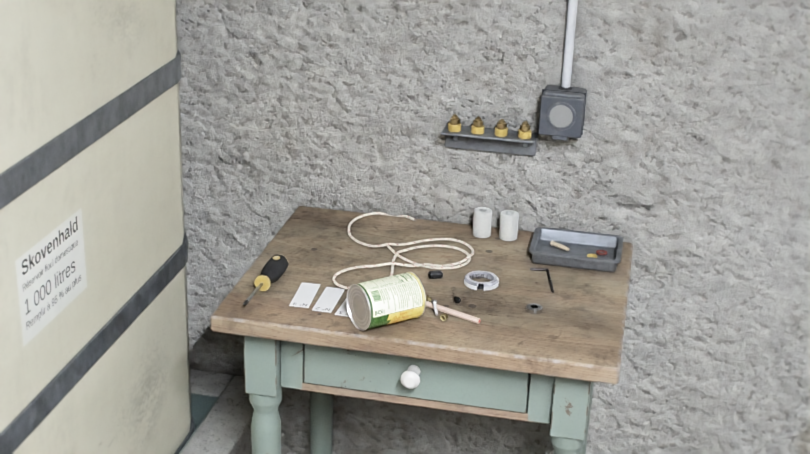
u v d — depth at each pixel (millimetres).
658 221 2306
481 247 2275
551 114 2195
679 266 2323
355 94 2336
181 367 2350
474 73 2274
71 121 1785
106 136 1907
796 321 2321
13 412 1710
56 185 1761
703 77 2187
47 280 1765
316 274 2144
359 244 2269
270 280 2072
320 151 2393
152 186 2110
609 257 2245
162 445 2297
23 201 1671
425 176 2367
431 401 2033
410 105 2322
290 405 2631
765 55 2153
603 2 2176
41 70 1680
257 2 2307
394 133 2351
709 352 2375
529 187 2328
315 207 2440
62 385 1843
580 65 2222
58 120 1745
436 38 2267
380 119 2343
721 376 2392
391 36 2282
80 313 1886
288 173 2423
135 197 2044
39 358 1769
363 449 2637
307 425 2645
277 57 2339
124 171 1988
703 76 2187
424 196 2381
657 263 2331
